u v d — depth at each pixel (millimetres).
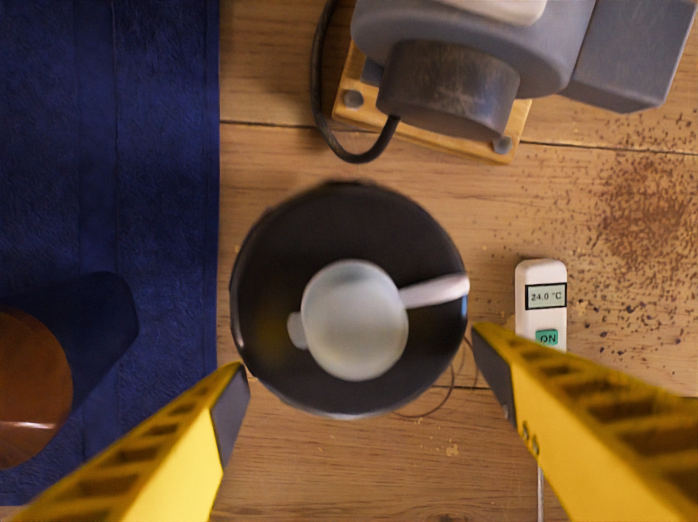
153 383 333
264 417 345
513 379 113
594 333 347
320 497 355
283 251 137
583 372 102
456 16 184
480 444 355
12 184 311
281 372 142
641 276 342
